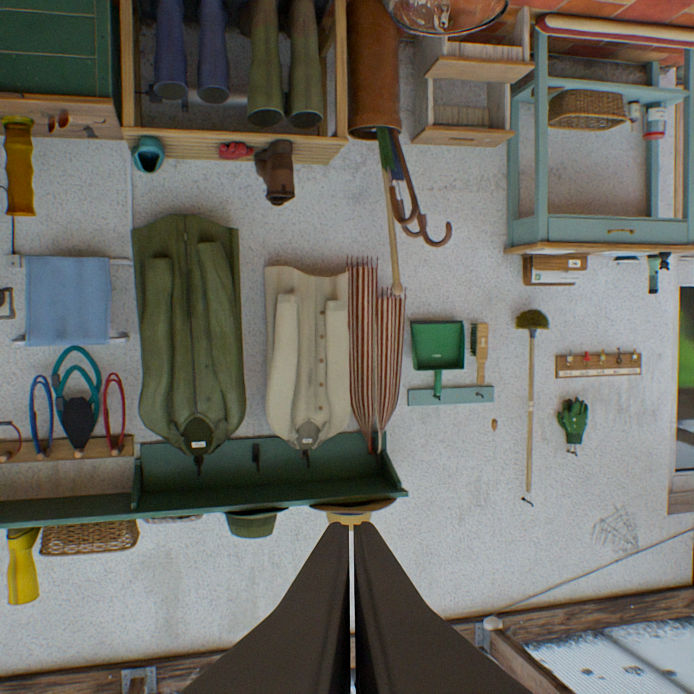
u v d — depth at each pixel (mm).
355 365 2456
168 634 2393
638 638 2707
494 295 2620
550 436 2724
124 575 2341
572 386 2734
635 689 2303
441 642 58
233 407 2231
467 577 2674
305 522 2492
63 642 2304
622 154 2721
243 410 2261
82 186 2223
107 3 1846
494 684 51
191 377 2210
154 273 2110
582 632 2781
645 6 2190
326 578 72
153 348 2144
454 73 2255
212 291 2153
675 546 2919
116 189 2250
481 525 2674
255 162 2228
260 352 2408
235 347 2197
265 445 2413
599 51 2581
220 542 2418
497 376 2647
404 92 2476
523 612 2714
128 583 2346
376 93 2117
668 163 2779
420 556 2617
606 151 2702
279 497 2239
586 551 2805
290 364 2254
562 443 2741
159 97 2182
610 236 2436
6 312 2179
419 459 2588
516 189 2566
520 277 2643
